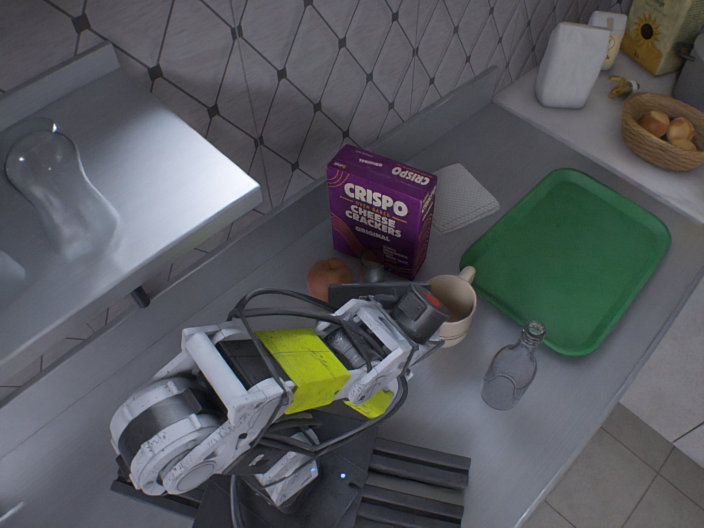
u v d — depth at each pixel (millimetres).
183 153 432
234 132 711
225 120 686
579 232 961
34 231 383
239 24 607
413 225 777
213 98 649
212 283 854
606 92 1237
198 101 635
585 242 946
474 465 714
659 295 879
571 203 1005
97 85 499
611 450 1580
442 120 1088
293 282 905
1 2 401
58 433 740
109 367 784
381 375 499
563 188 1030
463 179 1043
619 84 1201
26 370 677
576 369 799
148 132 450
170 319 829
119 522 665
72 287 351
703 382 1252
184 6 540
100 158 431
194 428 358
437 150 1105
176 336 843
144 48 537
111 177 417
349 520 631
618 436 1607
